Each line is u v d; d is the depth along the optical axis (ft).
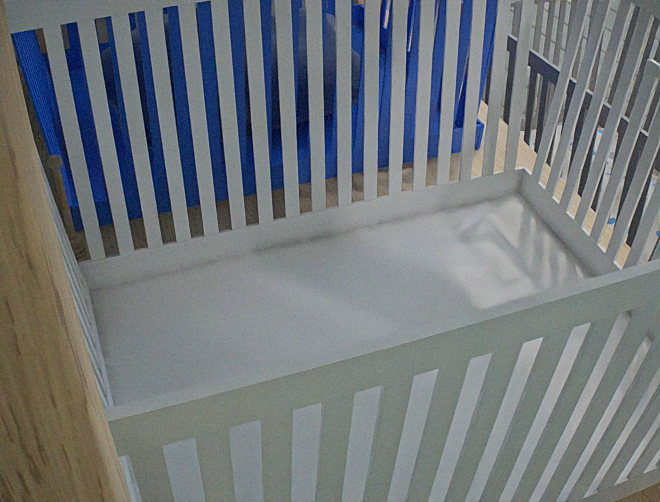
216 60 1.915
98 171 2.573
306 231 2.296
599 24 2.021
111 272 2.135
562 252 2.290
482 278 2.199
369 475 1.123
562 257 2.273
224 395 0.847
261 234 2.246
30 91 2.068
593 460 1.425
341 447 1.036
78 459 0.493
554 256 2.276
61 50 1.762
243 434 1.783
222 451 0.941
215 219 2.165
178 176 2.052
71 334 0.445
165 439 0.866
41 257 0.393
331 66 2.588
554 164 2.314
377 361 0.907
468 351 0.965
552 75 3.104
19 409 0.448
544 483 1.687
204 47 2.082
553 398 1.872
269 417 0.925
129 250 2.119
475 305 2.117
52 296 0.410
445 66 2.159
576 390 1.182
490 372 1.041
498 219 2.405
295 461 1.730
